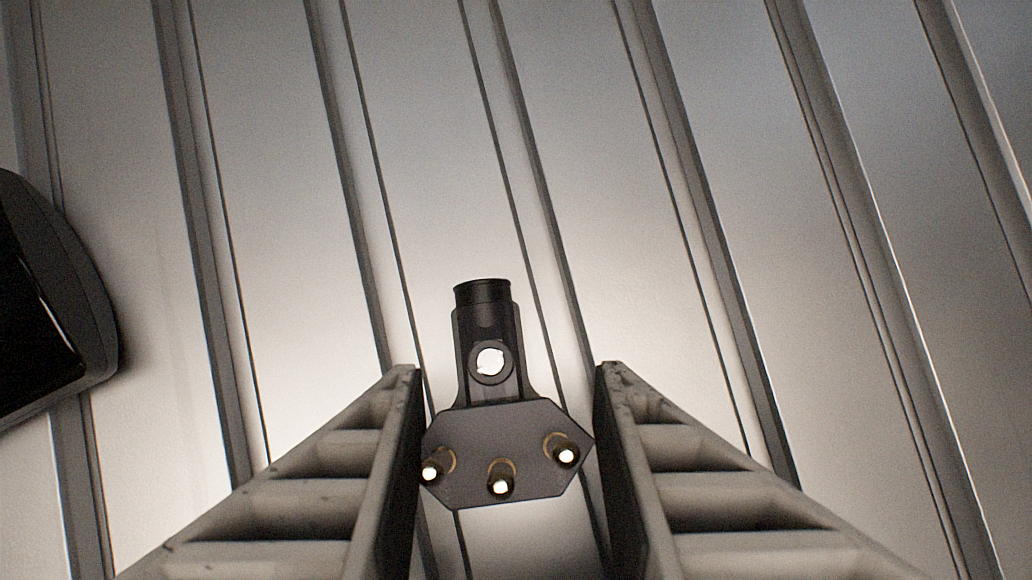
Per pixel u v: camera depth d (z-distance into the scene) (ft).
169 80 0.583
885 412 0.533
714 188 0.564
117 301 0.544
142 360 0.536
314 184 0.563
